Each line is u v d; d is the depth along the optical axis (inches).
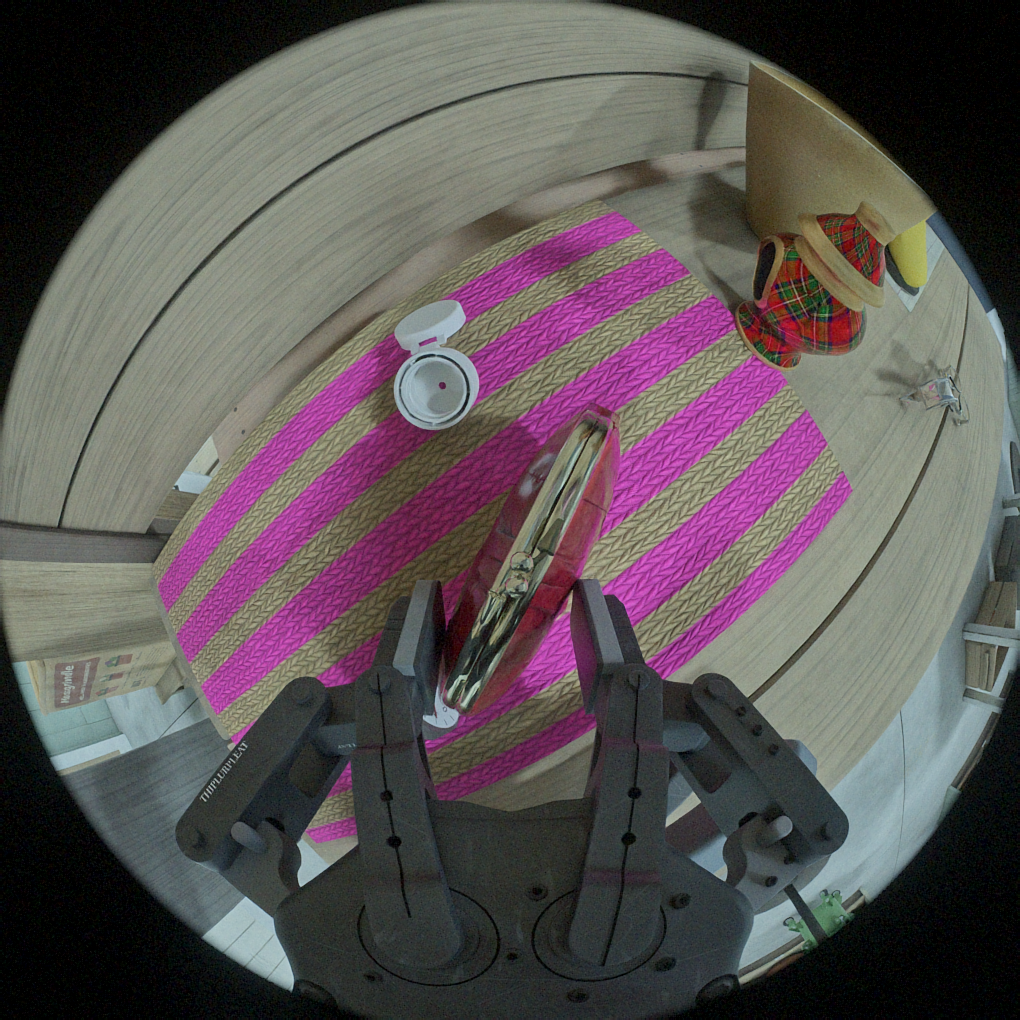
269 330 6.39
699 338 7.27
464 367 6.36
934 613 6.12
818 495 6.79
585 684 3.82
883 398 6.83
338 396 7.87
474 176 5.82
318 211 4.59
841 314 4.27
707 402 7.17
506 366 7.57
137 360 4.00
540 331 7.57
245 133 2.00
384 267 7.09
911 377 6.70
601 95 4.24
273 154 2.79
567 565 4.06
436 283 7.89
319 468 7.78
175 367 5.02
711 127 5.80
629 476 7.21
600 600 4.16
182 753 9.57
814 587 6.81
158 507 7.46
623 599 7.06
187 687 33.79
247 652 7.68
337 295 6.95
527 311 7.63
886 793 24.39
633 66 3.21
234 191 2.94
